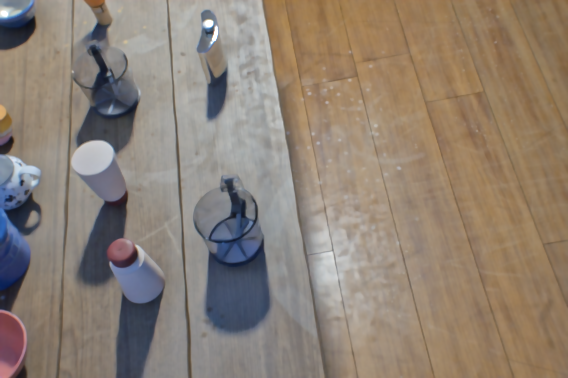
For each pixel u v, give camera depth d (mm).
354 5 2424
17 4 1381
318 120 2179
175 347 988
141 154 1174
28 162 1190
